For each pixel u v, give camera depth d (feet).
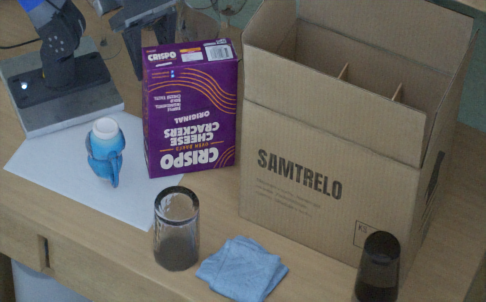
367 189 6.461
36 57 7.789
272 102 6.426
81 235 6.913
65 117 7.440
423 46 6.692
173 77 6.819
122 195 7.127
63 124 7.428
